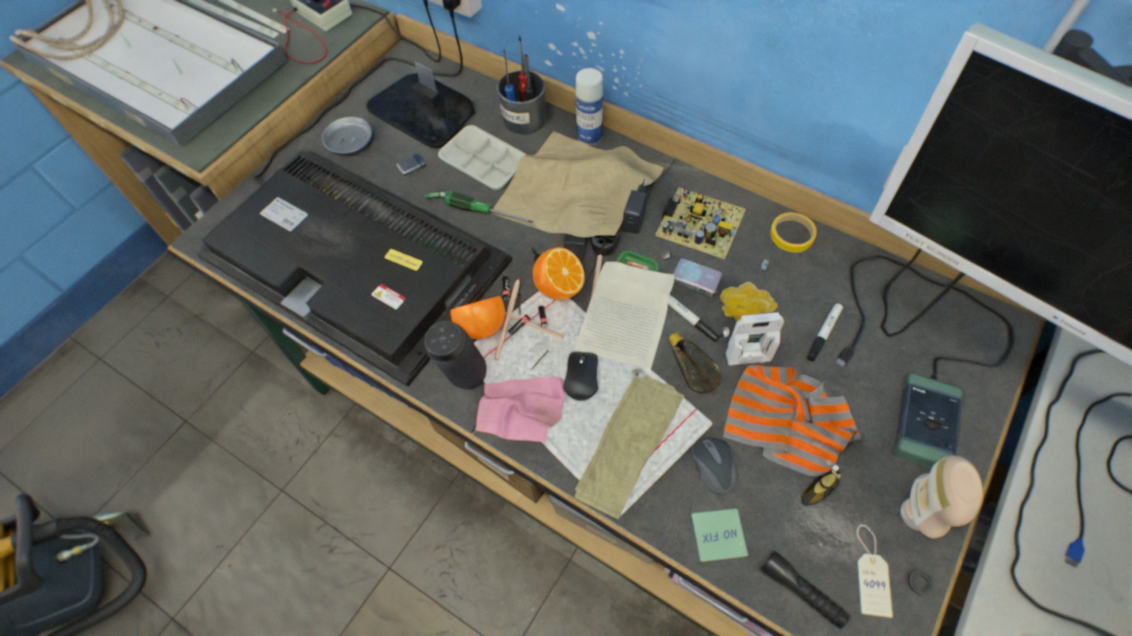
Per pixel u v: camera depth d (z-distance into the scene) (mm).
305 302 1339
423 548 1912
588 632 1798
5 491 2016
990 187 740
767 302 1332
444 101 1641
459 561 1893
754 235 1440
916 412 1200
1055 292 787
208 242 1374
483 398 1247
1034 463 1159
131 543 1934
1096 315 773
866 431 1220
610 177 1479
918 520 1078
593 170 1480
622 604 1830
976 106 680
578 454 1204
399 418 1874
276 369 2200
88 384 2186
